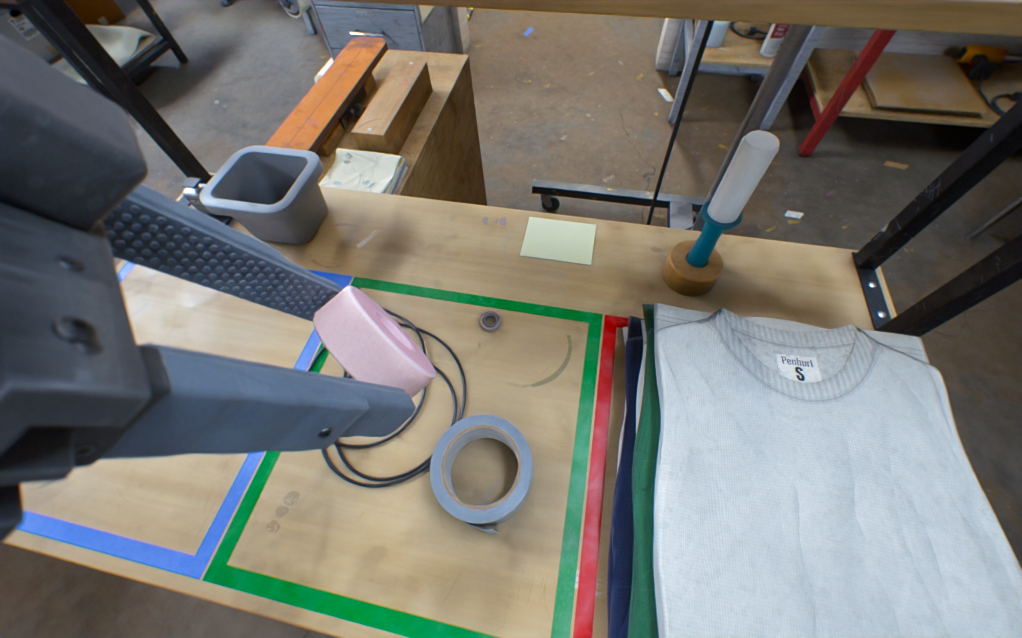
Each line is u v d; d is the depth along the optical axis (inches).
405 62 40.25
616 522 16.34
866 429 15.22
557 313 23.14
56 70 3.69
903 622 12.24
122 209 5.52
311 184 24.55
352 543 17.41
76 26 21.37
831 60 74.32
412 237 26.62
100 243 3.80
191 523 18.04
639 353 20.11
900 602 12.52
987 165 17.58
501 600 16.17
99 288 3.41
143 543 17.68
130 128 4.00
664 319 18.68
